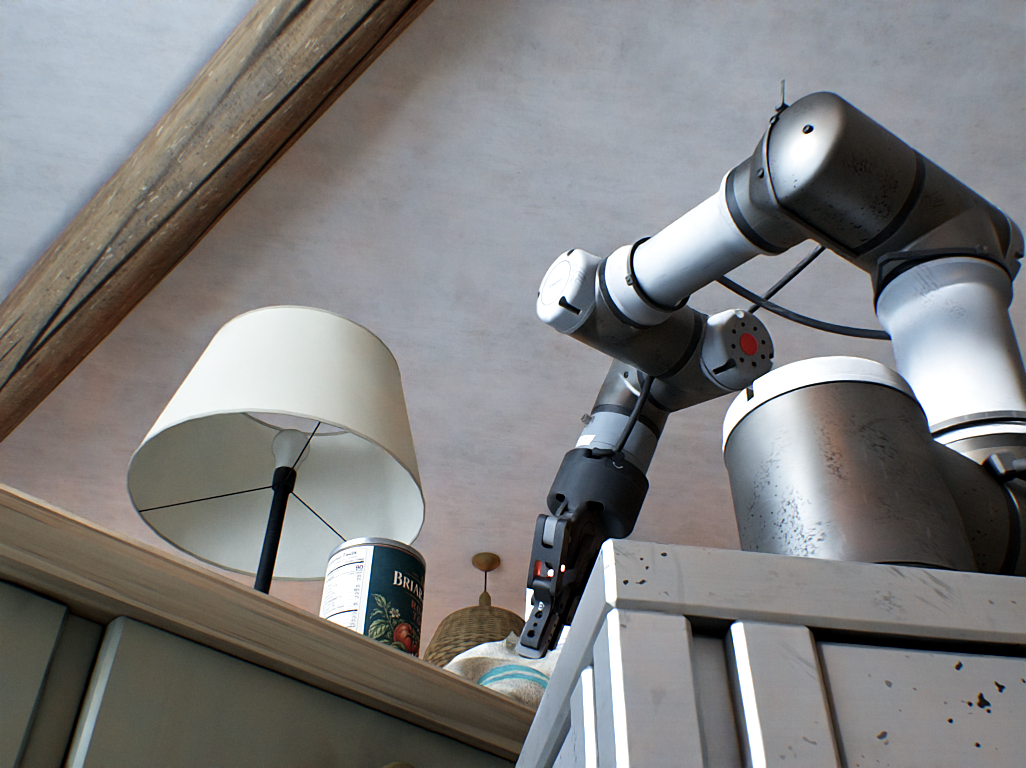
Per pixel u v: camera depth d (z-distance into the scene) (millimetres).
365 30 1805
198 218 2143
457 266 2504
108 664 460
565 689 224
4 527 440
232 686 498
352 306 2613
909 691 189
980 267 576
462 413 2933
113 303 2324
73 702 457
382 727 550
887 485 400
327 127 2208
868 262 615
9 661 437
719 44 2049
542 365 2773
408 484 1642
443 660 3142
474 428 2985
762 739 176
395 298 2589
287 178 2312
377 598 633
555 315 737
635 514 810
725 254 649
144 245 2187
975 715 188
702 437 3001
